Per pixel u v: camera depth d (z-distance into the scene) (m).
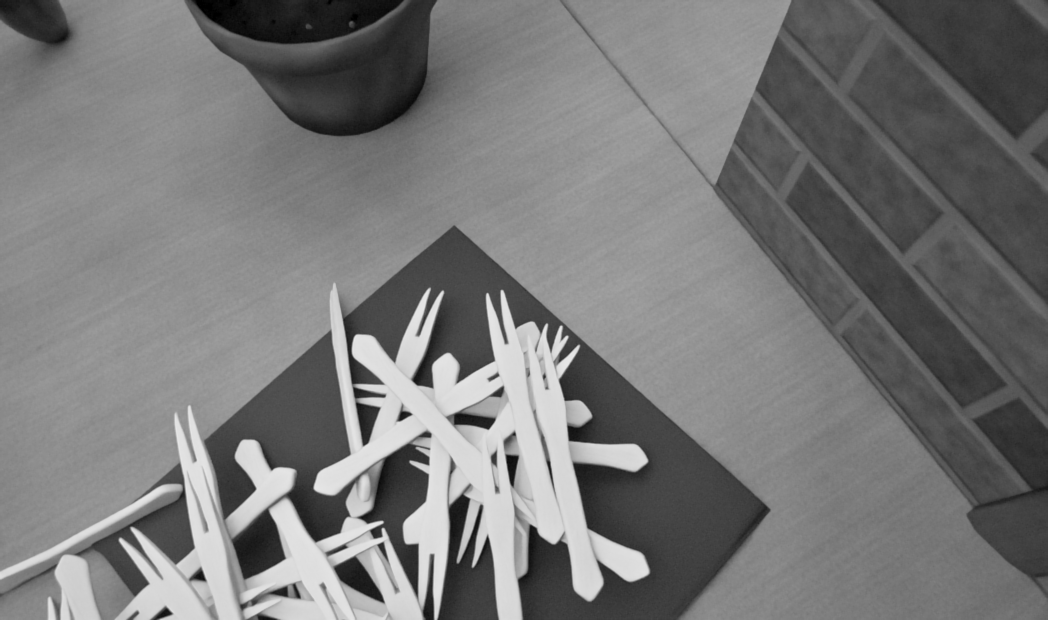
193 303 0.693
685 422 0.640
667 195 0.721
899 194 0.512
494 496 0.568
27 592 0.604
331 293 0.689
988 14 0.391
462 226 0.715
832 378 0.651
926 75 0.444
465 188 0.730
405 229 0.715
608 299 0.683
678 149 0.740
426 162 0.742
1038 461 0.522
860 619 0.580
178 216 0.727
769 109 0.591
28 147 0.762
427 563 0.568
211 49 0.801
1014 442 0.534
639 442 0.628
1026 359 0.485
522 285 0.691
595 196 0.723
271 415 0.643
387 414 0.625
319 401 0.645
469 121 0.759
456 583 0.591
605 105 0.761
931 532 0.602
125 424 0.653
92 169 0.750
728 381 0.652
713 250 0.699
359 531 0.564
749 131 0.629
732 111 0.754
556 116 0.758
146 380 0.667
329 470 0.583
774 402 0.644
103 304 0.695
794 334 0.666
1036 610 0.579
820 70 0.520
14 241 0.722
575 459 0.604
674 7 0.805
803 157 0.583
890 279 0.564
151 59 0.799
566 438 0.576
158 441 0.646
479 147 0.747
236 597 0.542
